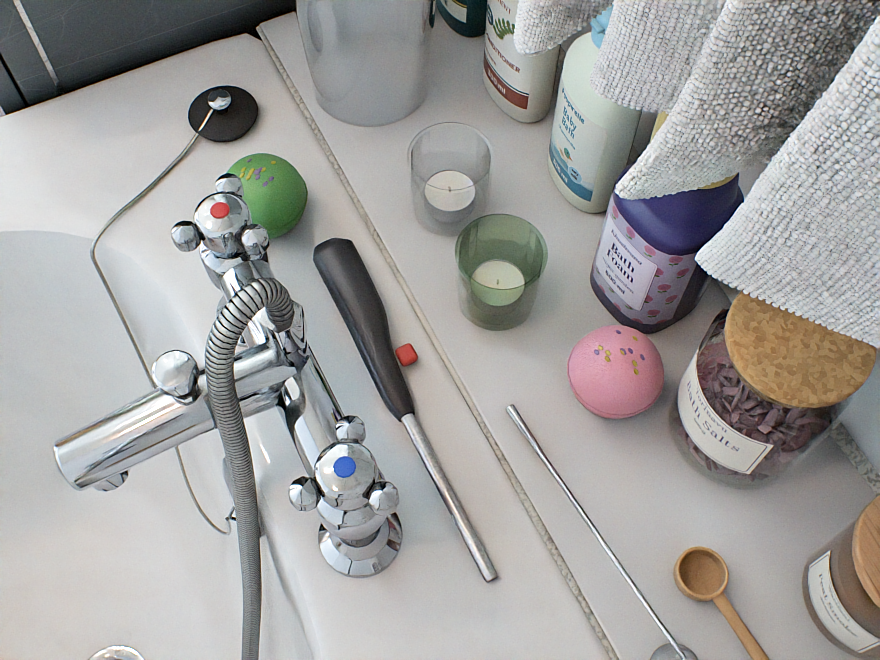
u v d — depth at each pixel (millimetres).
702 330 700
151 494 1026
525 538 630
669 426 666
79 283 789
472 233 737
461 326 701
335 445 522
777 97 326
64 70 790
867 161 281
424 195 730
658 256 609
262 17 841
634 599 613
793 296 359
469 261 725
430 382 680
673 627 605
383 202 749
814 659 597
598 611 609
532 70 729
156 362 534
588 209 739
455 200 726
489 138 778
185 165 765
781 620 607
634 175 357
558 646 600
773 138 352
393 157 769
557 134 715
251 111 777
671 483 648
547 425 666
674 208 581
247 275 607
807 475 650
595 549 627
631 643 601
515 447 659
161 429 558
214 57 815
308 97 796
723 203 588
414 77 806
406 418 655
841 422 661
